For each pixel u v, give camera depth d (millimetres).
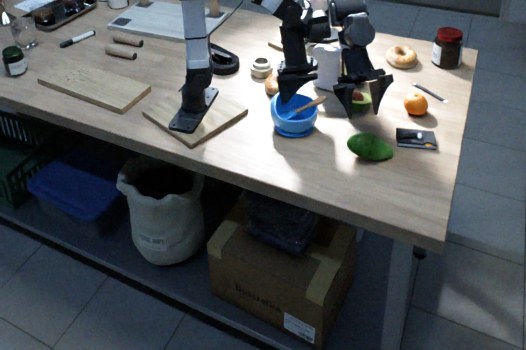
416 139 1288
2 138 2427
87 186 1944
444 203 1125
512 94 2845
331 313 1489
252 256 1524
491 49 3263
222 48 1729
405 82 1531
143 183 1782
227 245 1564
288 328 1518
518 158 2416
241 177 1245
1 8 2046
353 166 1241
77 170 2024
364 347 1488
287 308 1486
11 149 2355
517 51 3223
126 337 1791
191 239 1733
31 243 2172
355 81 1257
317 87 1538
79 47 1853
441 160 1239
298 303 1452
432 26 3573
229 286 1597
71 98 1573
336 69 1478
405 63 1580
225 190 2022
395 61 1593
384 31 3556
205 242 1845
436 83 1516
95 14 2087
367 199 1149
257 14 1990
